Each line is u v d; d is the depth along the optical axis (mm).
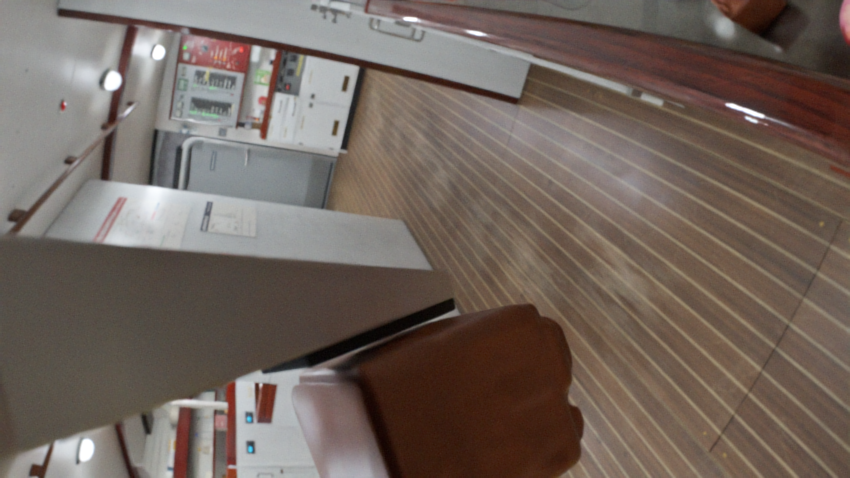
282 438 4397
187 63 4839
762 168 1123
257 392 2373
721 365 1176
